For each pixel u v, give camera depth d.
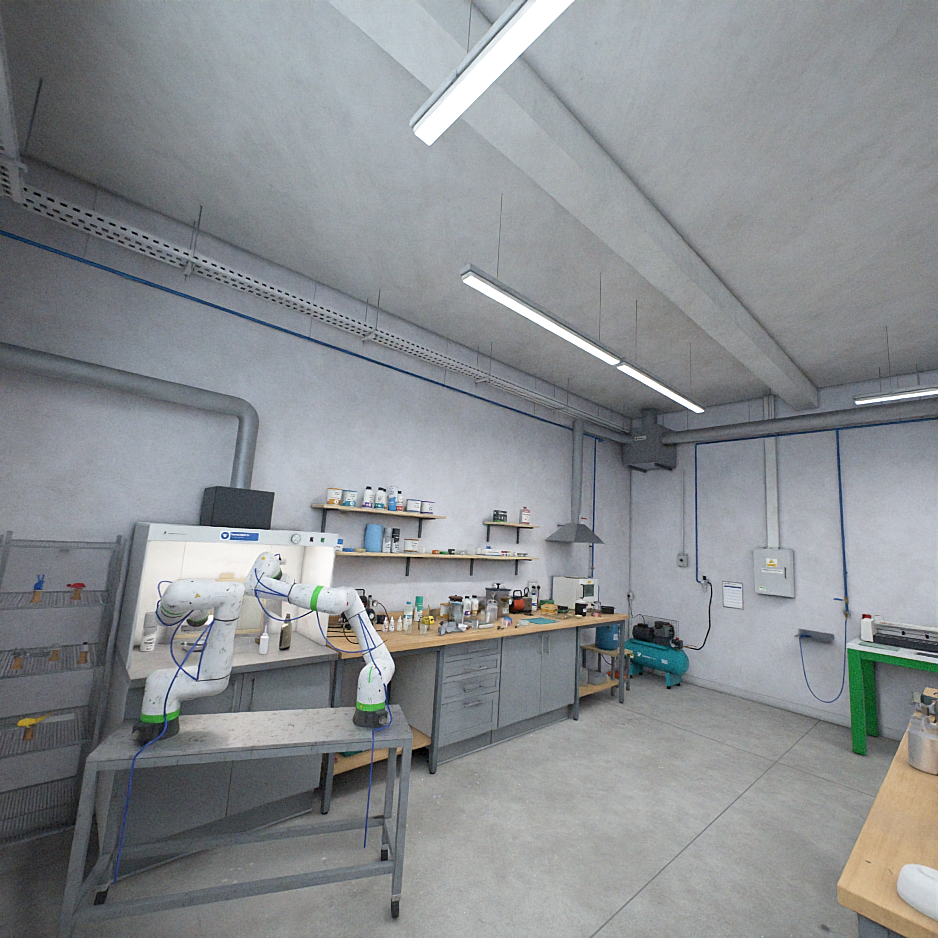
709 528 5.633
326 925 1.843
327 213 2.720
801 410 5.084
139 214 2.746
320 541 2.754
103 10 1.701
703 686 5.427
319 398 3.441
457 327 4.094
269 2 1.640
